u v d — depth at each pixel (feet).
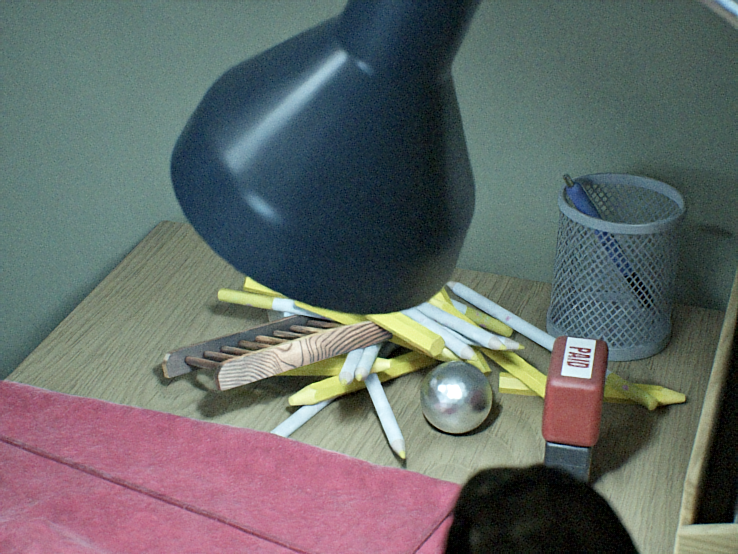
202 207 2.115
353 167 2.047
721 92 3.686
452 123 2.115
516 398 3.452
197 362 3.344
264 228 2.067
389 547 2.958
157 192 4.212
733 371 3.515
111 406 3.297
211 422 3.258
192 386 3.450
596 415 3.071
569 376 3.066
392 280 2.116
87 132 4.196
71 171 4.259
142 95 4.107
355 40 2.029
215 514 3.025
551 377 3.068
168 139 4.138
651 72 3.713
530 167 3.892
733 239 3.823
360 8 2.016
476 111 3.872
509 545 1.458
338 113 2.040
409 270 2.120
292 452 3.167
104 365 3.513
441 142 2.096
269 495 3.087
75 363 3.516
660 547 3.011
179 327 3.669
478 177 3.941
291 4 3.891
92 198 4.275
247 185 2.066
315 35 2.092
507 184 3.927
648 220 3.709
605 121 3.792
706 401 2.923
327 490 3.105
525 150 3.878
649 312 3.567
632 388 3.377
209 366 3.293
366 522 3.022
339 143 2.042
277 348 3.215
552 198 3.909
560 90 3.791
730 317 3.199
